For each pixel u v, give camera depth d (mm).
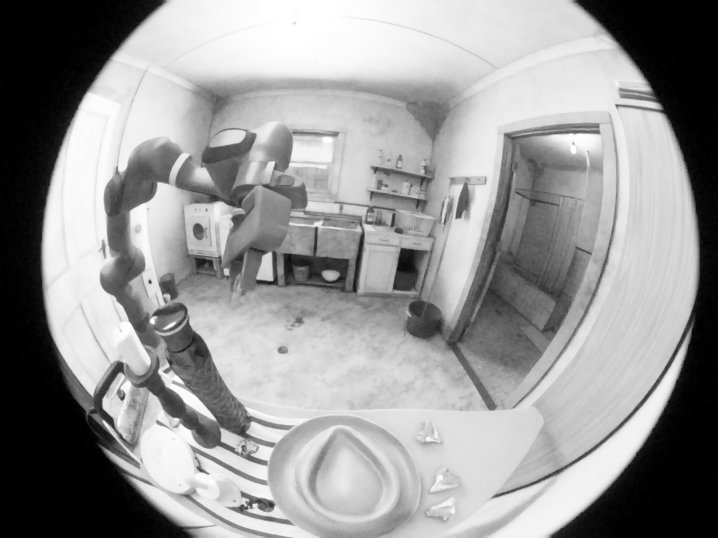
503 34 358
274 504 79
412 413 327
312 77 1513
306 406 947
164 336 107
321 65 1269
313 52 1018
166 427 97
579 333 498
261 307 1820
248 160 235
